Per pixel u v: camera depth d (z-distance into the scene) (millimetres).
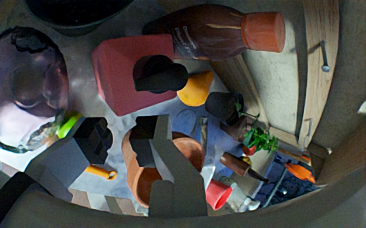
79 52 186
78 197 1024
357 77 141
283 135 597
